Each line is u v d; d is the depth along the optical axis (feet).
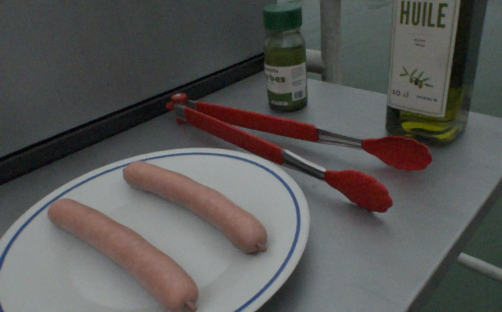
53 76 1.261
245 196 1.010
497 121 1.299
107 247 0.816
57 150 1.334
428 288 0.805
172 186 0.968
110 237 0.821
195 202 0.915
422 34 1.071
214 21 1.647
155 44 1.483
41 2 1.181
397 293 0.769
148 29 1.447
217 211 0.870
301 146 1.270
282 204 0.937
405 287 0.779
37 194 1.165
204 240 0.906
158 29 1.476
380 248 0.870
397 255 0.850
